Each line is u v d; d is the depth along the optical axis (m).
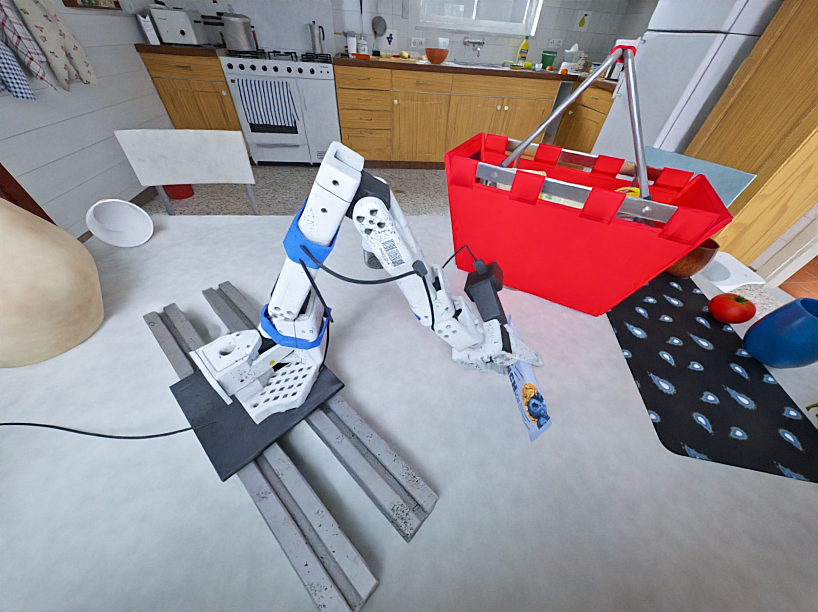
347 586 0.219
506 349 0.319
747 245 1.826
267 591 0.238
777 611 0.248
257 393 0.295
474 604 0.240
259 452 0.273
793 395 0.410
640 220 0.385
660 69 1.878
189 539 0.258
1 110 1.392
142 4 2.292
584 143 2.665
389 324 0.461
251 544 0.258
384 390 0.376
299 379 0.309
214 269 0.533
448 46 2.868
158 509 0.272
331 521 0.241
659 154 1.162
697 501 0.305
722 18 1.538
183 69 2.336
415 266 0.212
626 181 0.503
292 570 0.248
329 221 0.190
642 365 0.429
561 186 0.397
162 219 0.648
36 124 1.535
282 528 0.236
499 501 0.294
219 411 0.296
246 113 2.531
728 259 1.401
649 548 0.274
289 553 0.225
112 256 0.542
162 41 2.426
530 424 0.332
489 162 0.590
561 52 3.008
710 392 0.402
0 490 0.275
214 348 0.266
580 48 3.003
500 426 0.351
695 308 0.533
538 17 2.797
